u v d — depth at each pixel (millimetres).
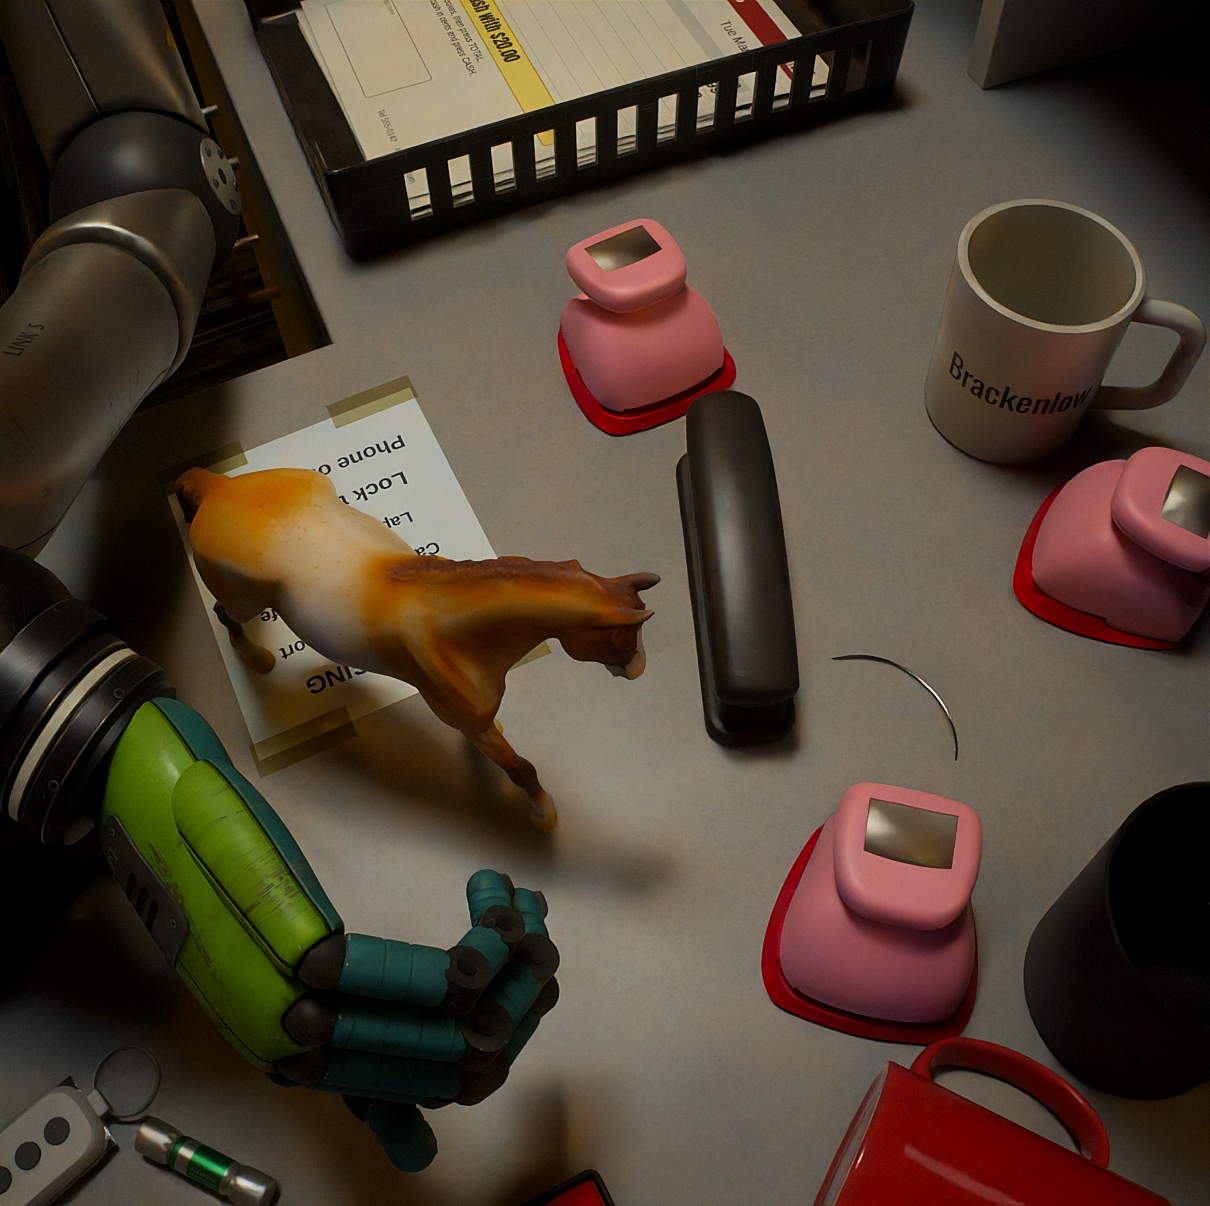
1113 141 708
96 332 471
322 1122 447
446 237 684
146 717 339
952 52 756
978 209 680
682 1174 433
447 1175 436
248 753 527
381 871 497
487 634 405
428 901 490
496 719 526
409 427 614
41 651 333
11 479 384
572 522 581
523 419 614
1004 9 689
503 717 531
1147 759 507
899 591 555
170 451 614
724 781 511
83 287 488
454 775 518
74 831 350
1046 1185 357
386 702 536
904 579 558
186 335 554
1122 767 506
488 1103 449
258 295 1066
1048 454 583
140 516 594
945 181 693
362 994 316
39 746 329
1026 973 459
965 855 425
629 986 470
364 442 610
